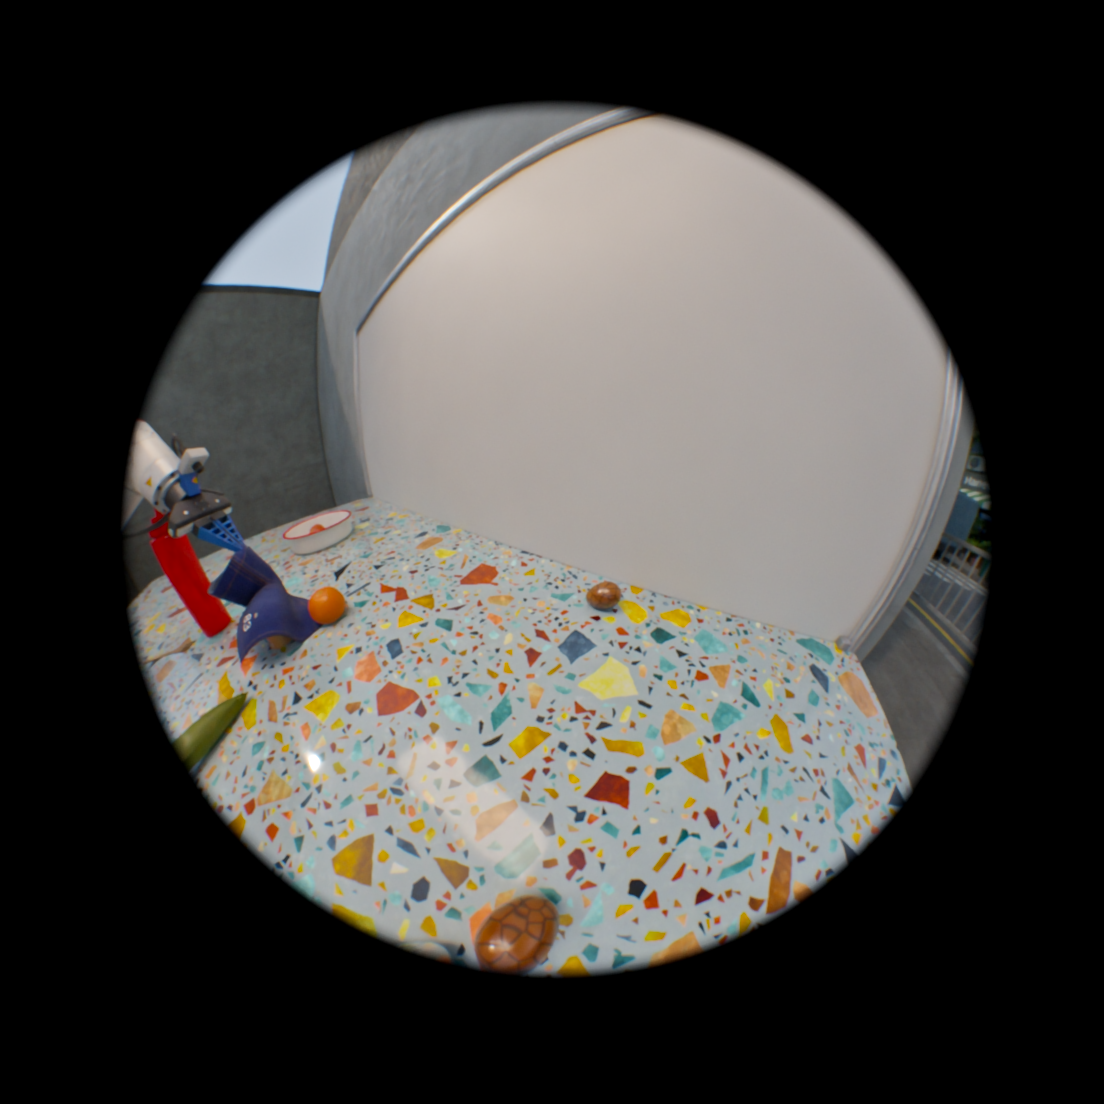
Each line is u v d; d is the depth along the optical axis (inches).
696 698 7.53
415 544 20.54
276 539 20.28
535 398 14.18
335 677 7.08
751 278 4.98
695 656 9.60
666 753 5.67
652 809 4.00
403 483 29.36
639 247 6.72
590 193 5.51
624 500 13.68
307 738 4.20
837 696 5.22
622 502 13.80
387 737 5.53
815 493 7.41
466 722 6.82
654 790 4.55
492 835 3.38
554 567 17.60
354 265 26.48
